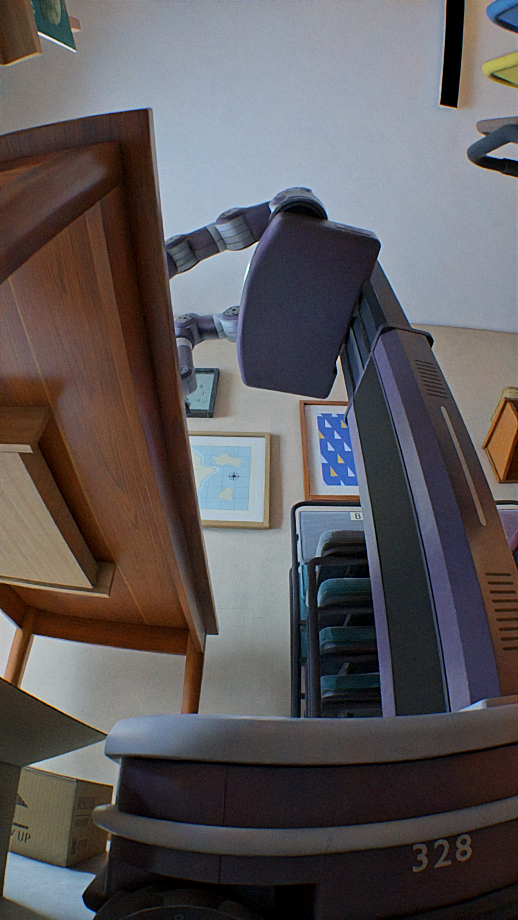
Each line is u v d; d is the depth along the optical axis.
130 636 1.323
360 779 0.222
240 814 0.201
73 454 0.799
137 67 1.829
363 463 0.780
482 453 2.020
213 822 0.198
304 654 1.258
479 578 0.423
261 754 0.220
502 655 0.360
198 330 1.371
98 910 0.171
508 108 1.794
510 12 0.368
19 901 0.274
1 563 0.972
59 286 0.563
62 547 0.883
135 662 1.374
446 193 2.239
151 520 0.930
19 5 0.321
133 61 1.803
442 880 0.168
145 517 0.923
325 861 0.181
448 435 0.582
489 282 2.608
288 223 0.826
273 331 1.001
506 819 0.189
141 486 0.851
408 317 2.864
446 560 0.460
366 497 0.743
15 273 0.547
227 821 0.198
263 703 1.274
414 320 2.875
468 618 0.402
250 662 1.378
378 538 0.660
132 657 1.387
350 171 2.222
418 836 0.183
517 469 1.914
